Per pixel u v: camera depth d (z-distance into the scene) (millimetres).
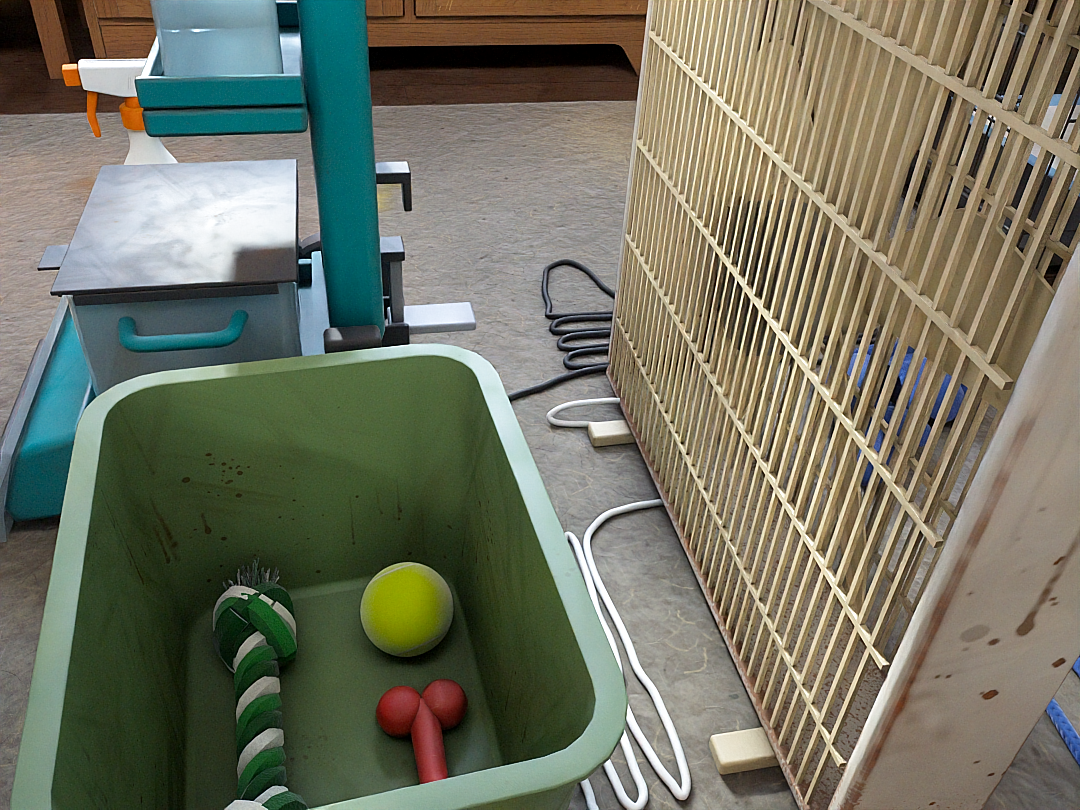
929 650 436
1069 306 327
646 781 608
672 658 688
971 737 494
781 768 602
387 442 665
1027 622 436
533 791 385
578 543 769
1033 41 334
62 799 386
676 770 616
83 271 673
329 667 663
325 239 713
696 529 723
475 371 621
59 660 425
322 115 653
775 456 574
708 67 627
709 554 702
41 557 737
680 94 677
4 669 654
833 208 481
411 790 383
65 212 1208
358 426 651
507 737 596
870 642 478
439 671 664
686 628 711
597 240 1215
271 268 689
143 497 613
